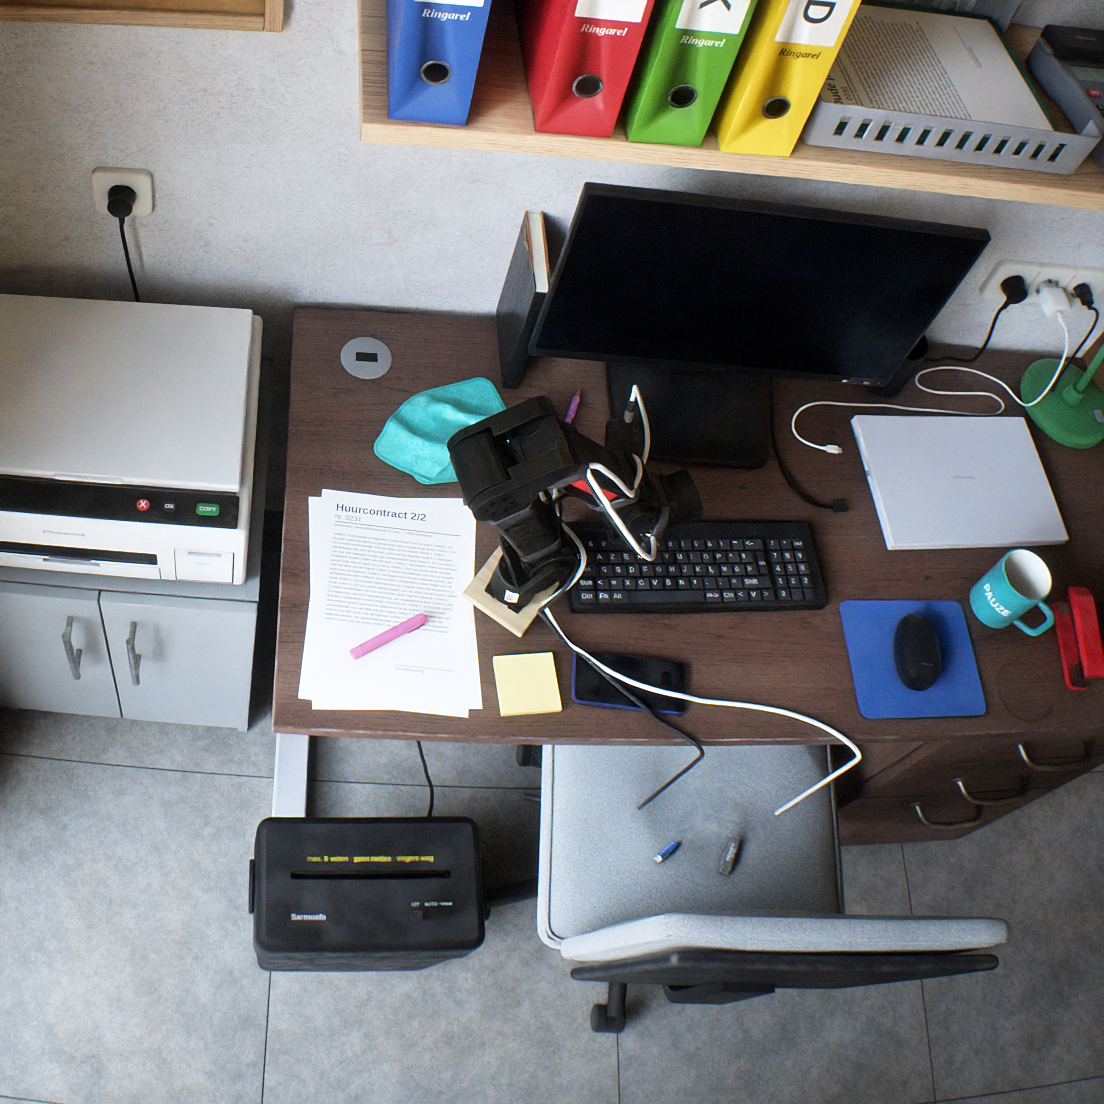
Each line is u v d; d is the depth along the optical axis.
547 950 1.801
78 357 1.621
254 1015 1.749
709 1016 1.710
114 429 1.547
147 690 1.870
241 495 1.509
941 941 1.006
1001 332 1.670
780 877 1.439
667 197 1.276
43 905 1.865
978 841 1.858
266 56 1.398
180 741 2.055
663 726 1.326
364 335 1.706
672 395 1.618
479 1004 1.749
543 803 1.553
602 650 1.392
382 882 1.528
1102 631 1.365
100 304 1.680
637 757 1.562
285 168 1.546
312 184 1.565
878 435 1.560
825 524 1.493
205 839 1.941
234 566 1.555
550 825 1.523
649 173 1.488
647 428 1.308
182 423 1.552
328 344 1.696
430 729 1.336
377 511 1.521
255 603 1.594
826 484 1.533
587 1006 1.737
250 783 2.005
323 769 2.020
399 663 1.388
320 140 1.500
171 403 1.572
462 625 1.418
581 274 1.397
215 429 1.546
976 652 1.361
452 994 1.762
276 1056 1.706
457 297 1.725
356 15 1.337
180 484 1.498
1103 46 1.100
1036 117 1.072
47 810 1.972
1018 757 1.436
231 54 1.400
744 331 1.442
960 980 1.700
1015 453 1.533
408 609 1.433
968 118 1.066
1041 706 1.305
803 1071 1.634
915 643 1.337
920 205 1.475
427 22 0.985
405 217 1.600
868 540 1.475
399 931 1.484
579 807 1.526
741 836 1.486
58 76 1.450
